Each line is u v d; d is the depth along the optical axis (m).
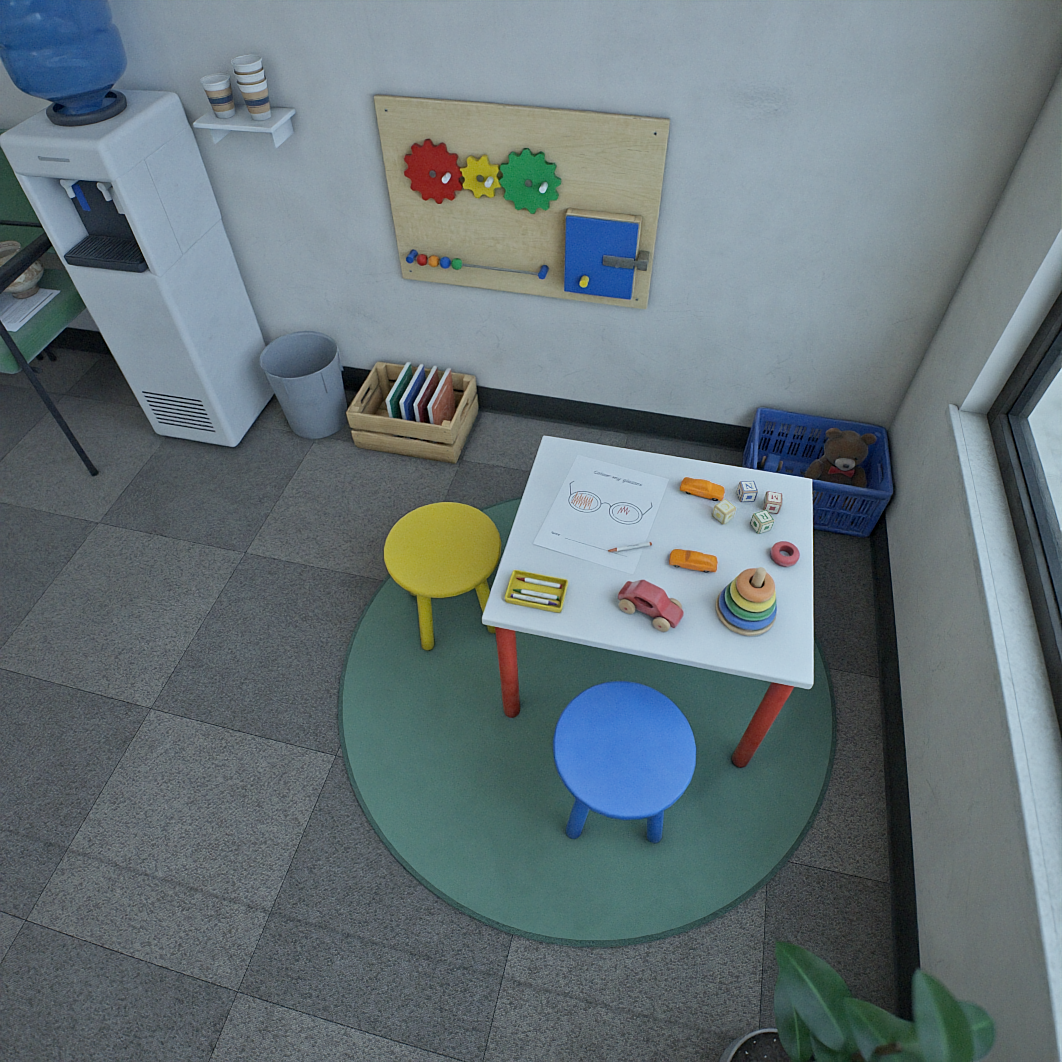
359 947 1.414
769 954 1.401
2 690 1.773
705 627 1.347
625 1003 1.351
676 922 1.436
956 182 1.559
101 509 2.160
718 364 2.081
